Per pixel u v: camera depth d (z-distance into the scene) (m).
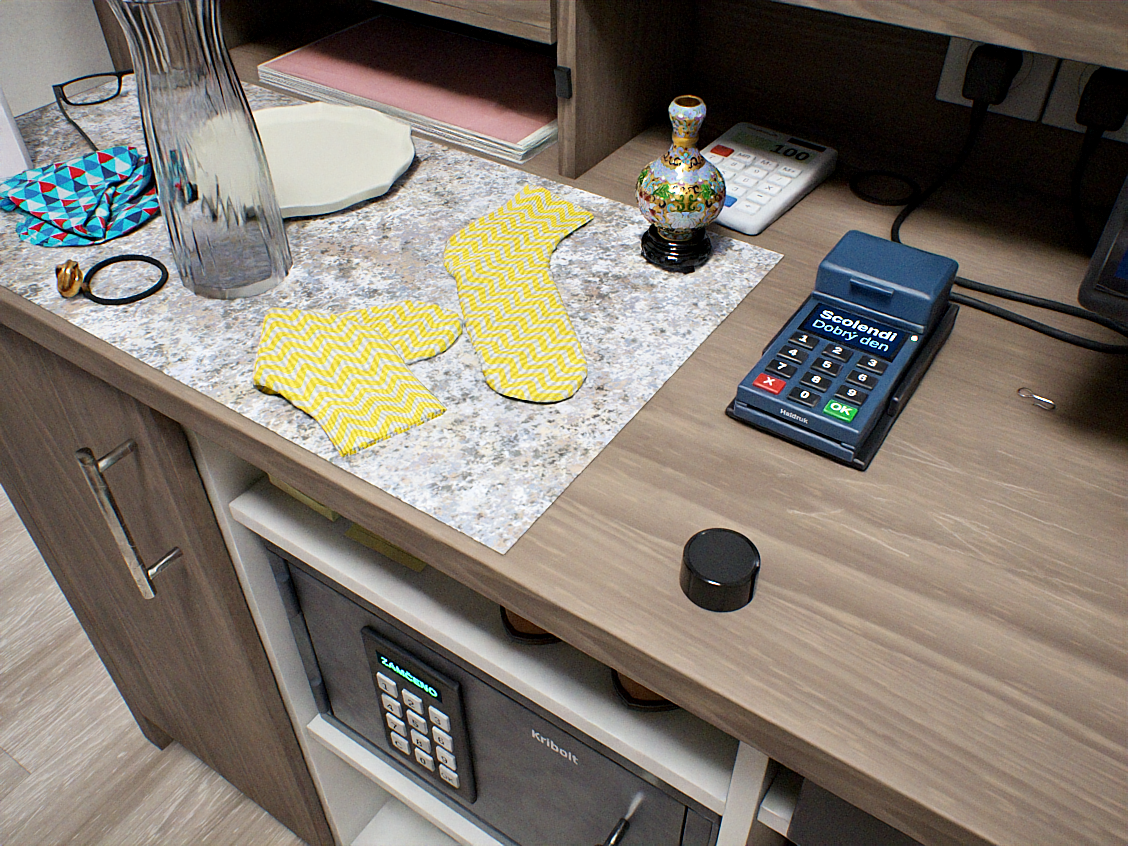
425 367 0.619
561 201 0.767
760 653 0.455
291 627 0.893
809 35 0.836
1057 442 0.565
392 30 1.038
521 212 0.760
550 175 0.821
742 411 0.566
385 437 0.565
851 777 0.417
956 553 0.501
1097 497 0.532
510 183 0.808
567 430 0.573
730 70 0.897
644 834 0.709
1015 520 0.519
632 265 0.710
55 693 1.461
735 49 0.882
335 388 0.594
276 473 0.581
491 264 0.697
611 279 0.696
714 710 0.450
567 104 0.773
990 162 0.808
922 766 0.411
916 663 0.451
